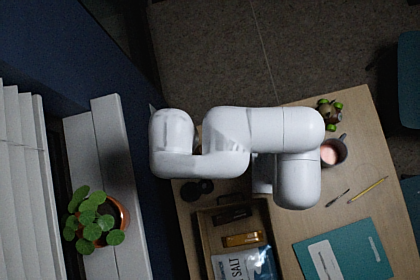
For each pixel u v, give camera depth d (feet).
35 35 2.256
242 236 3.538
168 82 6.602
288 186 2.060
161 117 1.901
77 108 2.772
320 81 6.210
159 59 6.705
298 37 6.400
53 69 2.411
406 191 4.313
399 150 5.833
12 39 1.969
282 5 6.547
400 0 6.256
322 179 3.587
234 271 3.411
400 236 3.393
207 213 3.666
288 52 6.379
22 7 2.147
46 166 2.162
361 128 3.619
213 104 6.409
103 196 2.286
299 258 3.464
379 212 3.460
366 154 3.569
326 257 3.431
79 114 2.887
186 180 3.777
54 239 2.072
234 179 3.708
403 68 4.619
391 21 6.215
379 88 6.049
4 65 1.891
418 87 4.519
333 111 3.438
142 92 4.775
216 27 6.654
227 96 6.397
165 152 1.882
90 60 3.153
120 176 2.749
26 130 2.119
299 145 1.834
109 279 2.627
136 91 4.476
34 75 2.141
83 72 2.928
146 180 3.952
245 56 6.478
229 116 1.869
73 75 2.717
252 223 3.590
